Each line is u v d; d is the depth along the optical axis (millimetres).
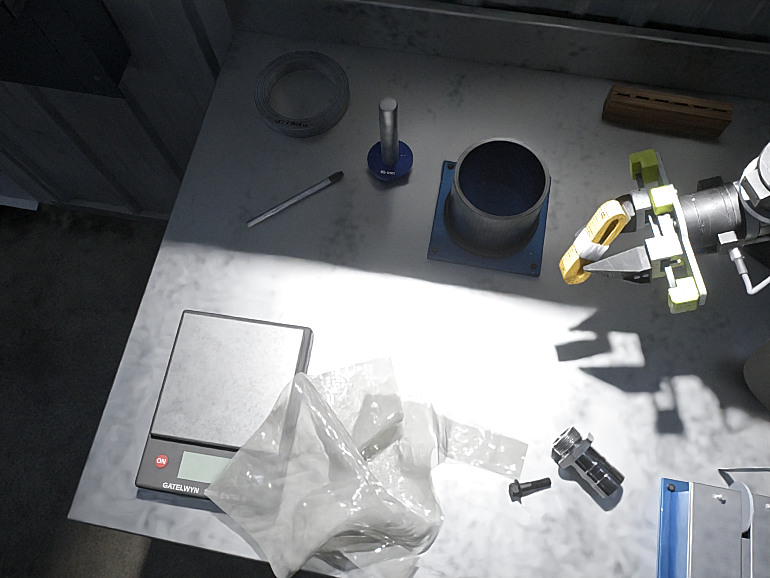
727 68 840
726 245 558
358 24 896
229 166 875
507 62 910
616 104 848
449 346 775
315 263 819
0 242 1875
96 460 741
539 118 885
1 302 1808
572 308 786
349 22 896
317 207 848
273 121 872
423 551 695
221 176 869
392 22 879
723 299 784
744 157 853
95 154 1551
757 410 736
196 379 730
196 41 1036
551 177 852
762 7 784
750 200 529
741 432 728
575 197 840
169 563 1551
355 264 817
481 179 833
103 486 730
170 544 1566
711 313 778
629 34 820
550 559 688
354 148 878
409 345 777
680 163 853
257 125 897
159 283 817
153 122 1350
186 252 831
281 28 935
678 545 657
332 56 935
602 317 781
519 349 770
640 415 738
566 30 832
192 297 809
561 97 896
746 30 821
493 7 870
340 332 786
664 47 827
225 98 915
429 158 868
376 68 924
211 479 700
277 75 913
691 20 823
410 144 877
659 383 750
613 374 756
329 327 788
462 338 778
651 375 754
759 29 818
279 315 796
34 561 1563
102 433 752
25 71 1058
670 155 857
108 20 1014
